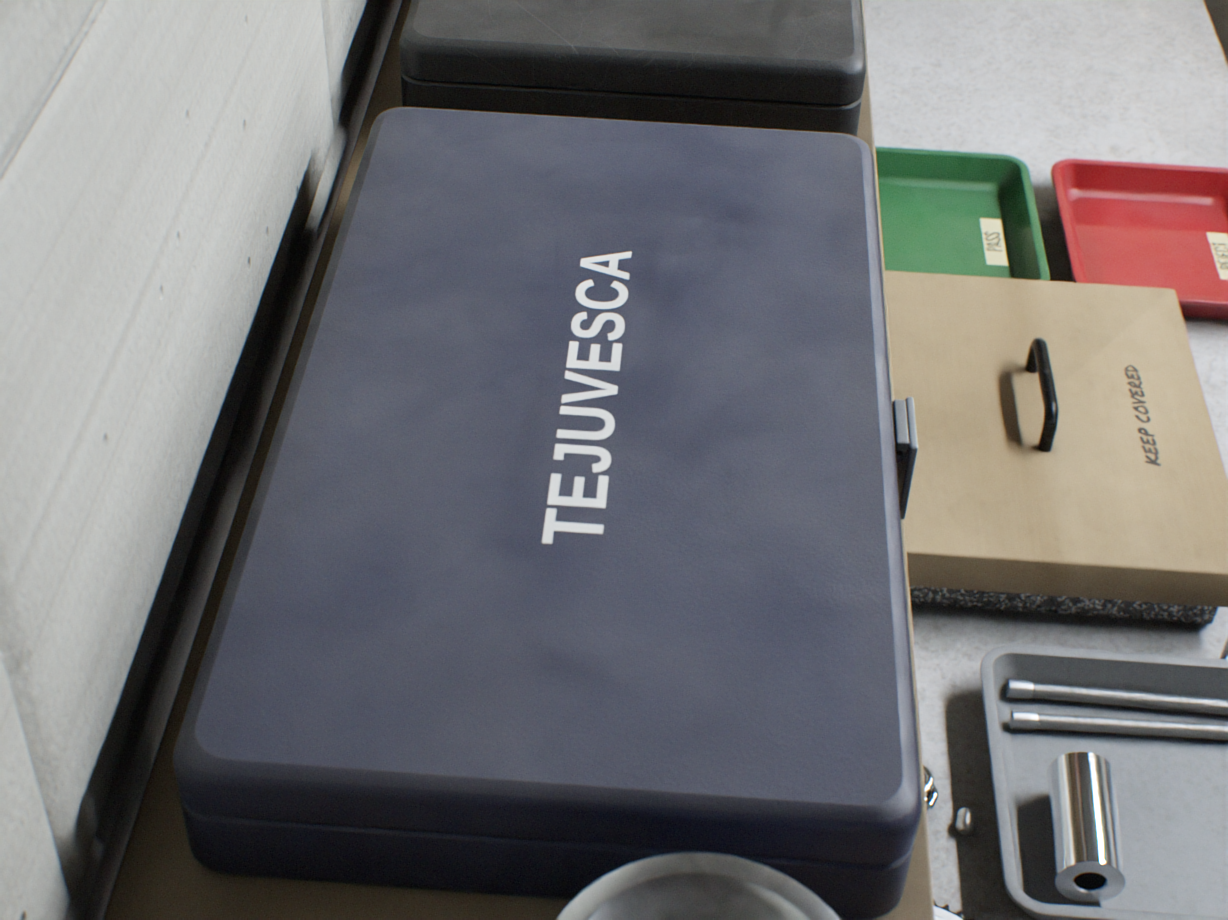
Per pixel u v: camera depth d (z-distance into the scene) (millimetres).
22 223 439
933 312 1410
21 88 432
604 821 500
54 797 495
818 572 564
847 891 513
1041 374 1303
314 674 527
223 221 630
